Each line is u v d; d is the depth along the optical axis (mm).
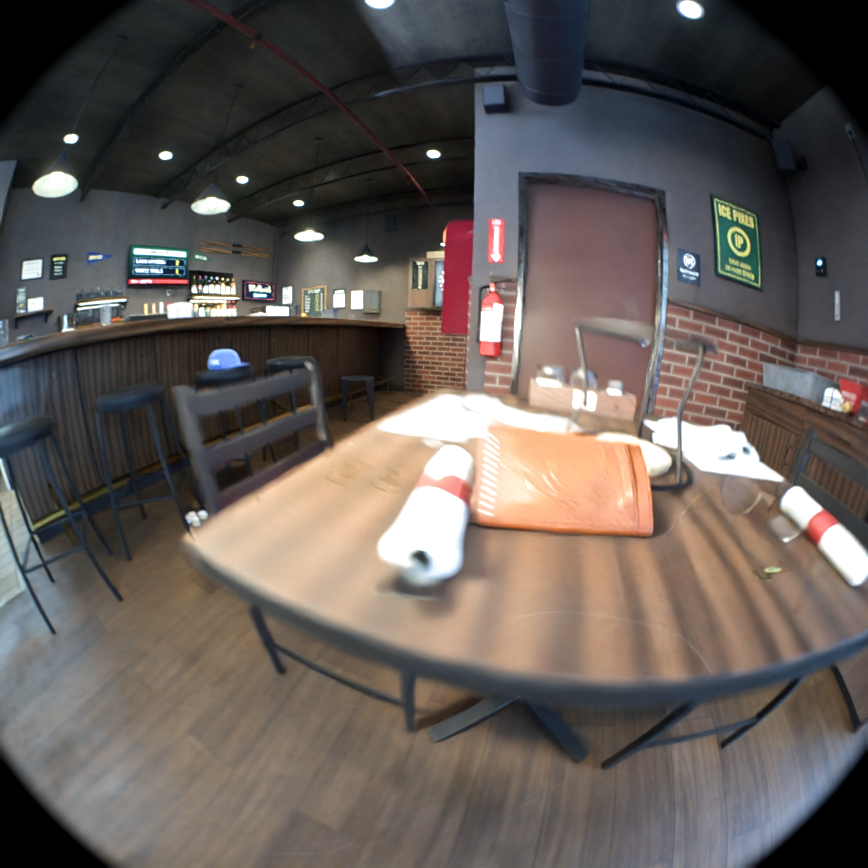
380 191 3586
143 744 297
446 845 266
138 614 700
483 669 126
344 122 1891
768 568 145
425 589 157
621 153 1191
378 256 4320
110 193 1565
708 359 1437
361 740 526
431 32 826
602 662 118
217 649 696
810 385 790
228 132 1597
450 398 597
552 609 158
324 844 238
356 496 282
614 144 1179
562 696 116
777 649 80
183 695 503
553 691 116
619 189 1332
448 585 180
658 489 294
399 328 4599
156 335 1492
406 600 167
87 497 971
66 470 692
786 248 915
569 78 763
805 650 65
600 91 1016
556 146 1316
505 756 488
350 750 495
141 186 1829
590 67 914
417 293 4155
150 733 340
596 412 638
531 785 400
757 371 1306
